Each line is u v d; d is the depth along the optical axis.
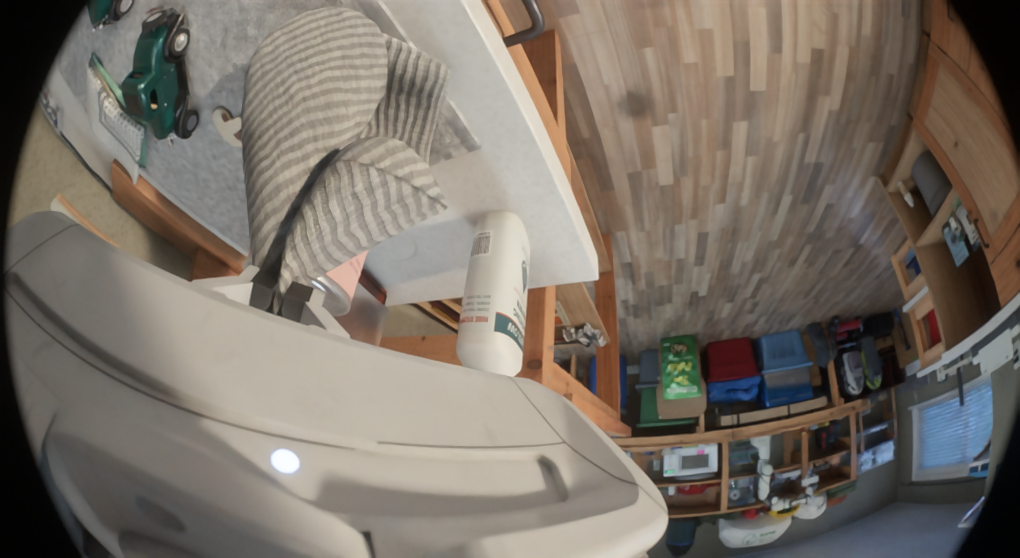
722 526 2.116
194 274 0.298
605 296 1.315
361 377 0.064
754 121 0.793
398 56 0.126
